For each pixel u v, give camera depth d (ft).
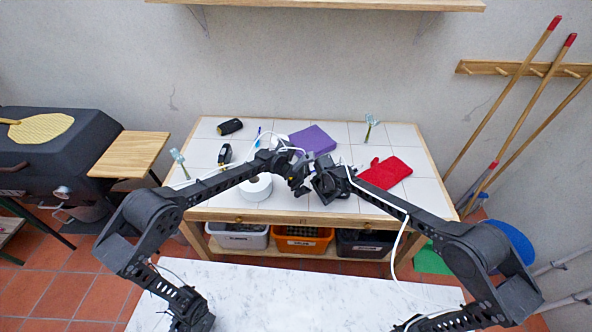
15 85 4.213
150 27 3.425
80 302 4.595
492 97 3.985
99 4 3.241
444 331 1.721
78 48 3.689
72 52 3.739
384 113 4.303
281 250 4.593
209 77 3.944
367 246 4.159
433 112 4.244
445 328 1.700
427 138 4.676
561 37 3.289
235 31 3.414
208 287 2.821
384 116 4.349
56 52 3.750
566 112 4.129
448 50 3.476
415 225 1.613
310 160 2.632
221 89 4.095
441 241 1.385
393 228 3.432
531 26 3.209
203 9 3.231
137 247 1.288
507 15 3.129
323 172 2.517
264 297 2.758
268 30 3.386
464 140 4.673
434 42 3.406
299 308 2.688
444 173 5.384
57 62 3.869
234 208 3.131
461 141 4.694
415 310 2.690
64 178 3.390
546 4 3.025
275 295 2.773
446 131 4.534
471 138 4.359
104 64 3.859
